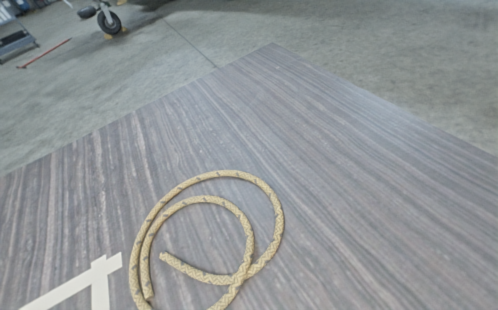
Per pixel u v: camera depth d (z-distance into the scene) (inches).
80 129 84.25
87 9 211.28
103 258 12.01
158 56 110.91
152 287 10.43
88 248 12.66
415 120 12.72
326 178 11.80
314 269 9.29
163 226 12.38
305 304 8.61
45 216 15.12
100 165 17.16
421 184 10.39
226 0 142.72
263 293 9.19
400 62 63.69
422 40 67.55
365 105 14.38
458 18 69.97
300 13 101.98
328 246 9.71
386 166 11.39
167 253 11.03
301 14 101.02
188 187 13.69
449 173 10.40
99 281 11.24
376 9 86.82
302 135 14.09
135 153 17.03
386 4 87.34
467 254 8.40
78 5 283.39
